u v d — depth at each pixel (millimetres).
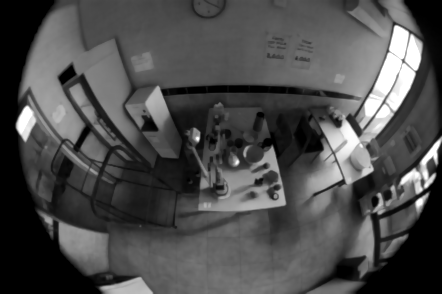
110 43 737
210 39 1007
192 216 1279
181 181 1619
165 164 1795
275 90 1431
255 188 913
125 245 754
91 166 947
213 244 1029
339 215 1056
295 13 774
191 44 1030
